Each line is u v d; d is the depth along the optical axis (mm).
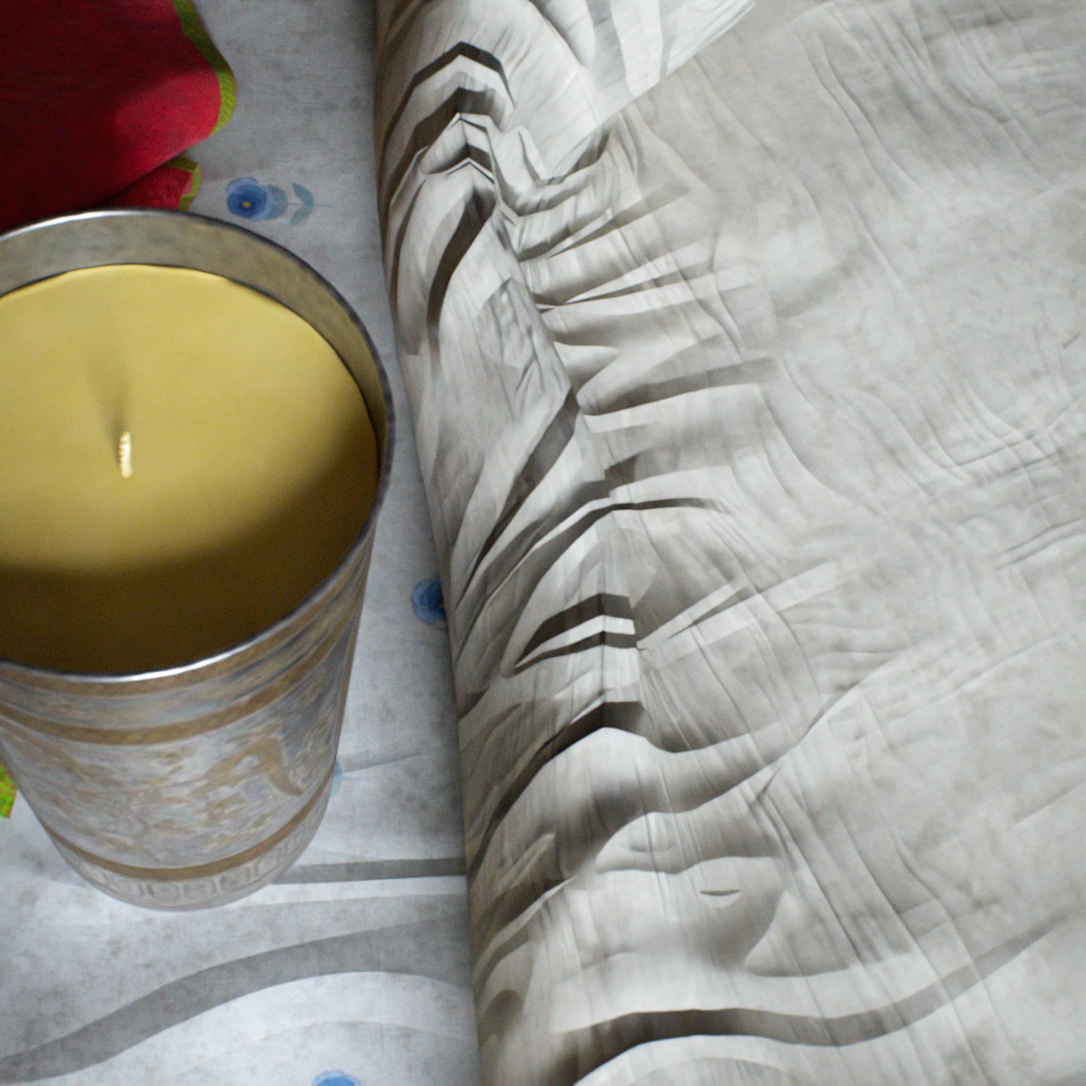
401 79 452
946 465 474
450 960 438
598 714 370
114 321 360
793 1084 377
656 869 363
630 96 498
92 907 439
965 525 467
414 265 433
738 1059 362
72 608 336
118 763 354
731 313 488
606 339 479
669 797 384
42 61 517
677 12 487
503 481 406
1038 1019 418
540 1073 358
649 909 359
